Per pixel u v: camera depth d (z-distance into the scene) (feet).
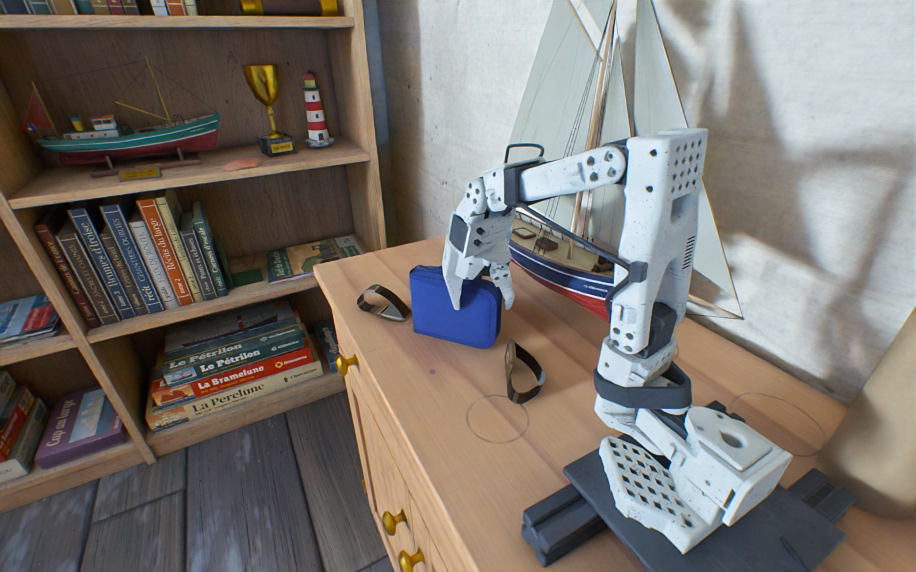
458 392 1.509
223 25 2.945
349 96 3.929
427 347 1.730
